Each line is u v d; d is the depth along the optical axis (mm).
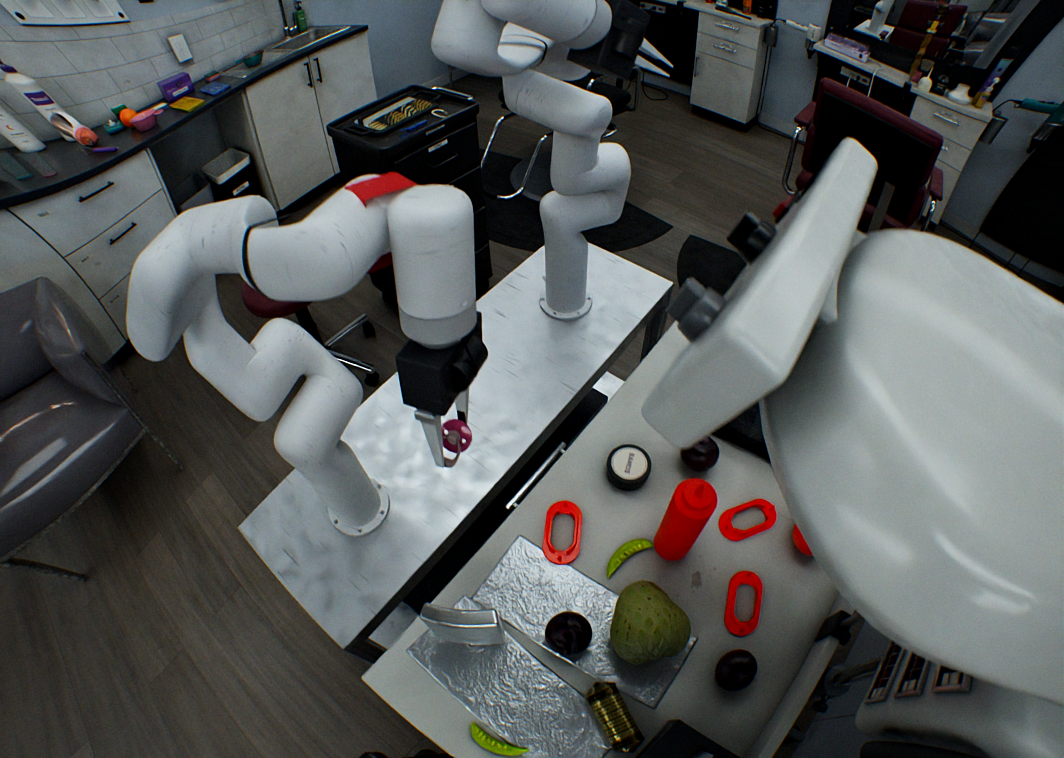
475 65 502
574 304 1249
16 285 1463
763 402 309
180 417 1846
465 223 435
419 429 1089
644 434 872
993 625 187
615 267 1379
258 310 1494
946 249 328
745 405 255
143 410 1864
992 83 1915
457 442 633
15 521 1132
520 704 619
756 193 2709
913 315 276
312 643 1359
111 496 1598
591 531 773
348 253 405
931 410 236
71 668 1214
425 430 576
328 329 2114
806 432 273
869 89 2275
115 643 1260
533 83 778
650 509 792
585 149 893
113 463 1362
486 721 603
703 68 2969
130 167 1609
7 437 1190
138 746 1098
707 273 2278
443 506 986
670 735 537
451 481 1018
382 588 886
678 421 294
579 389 1147
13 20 1534
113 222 1658
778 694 605
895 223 1563
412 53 3246
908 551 215
